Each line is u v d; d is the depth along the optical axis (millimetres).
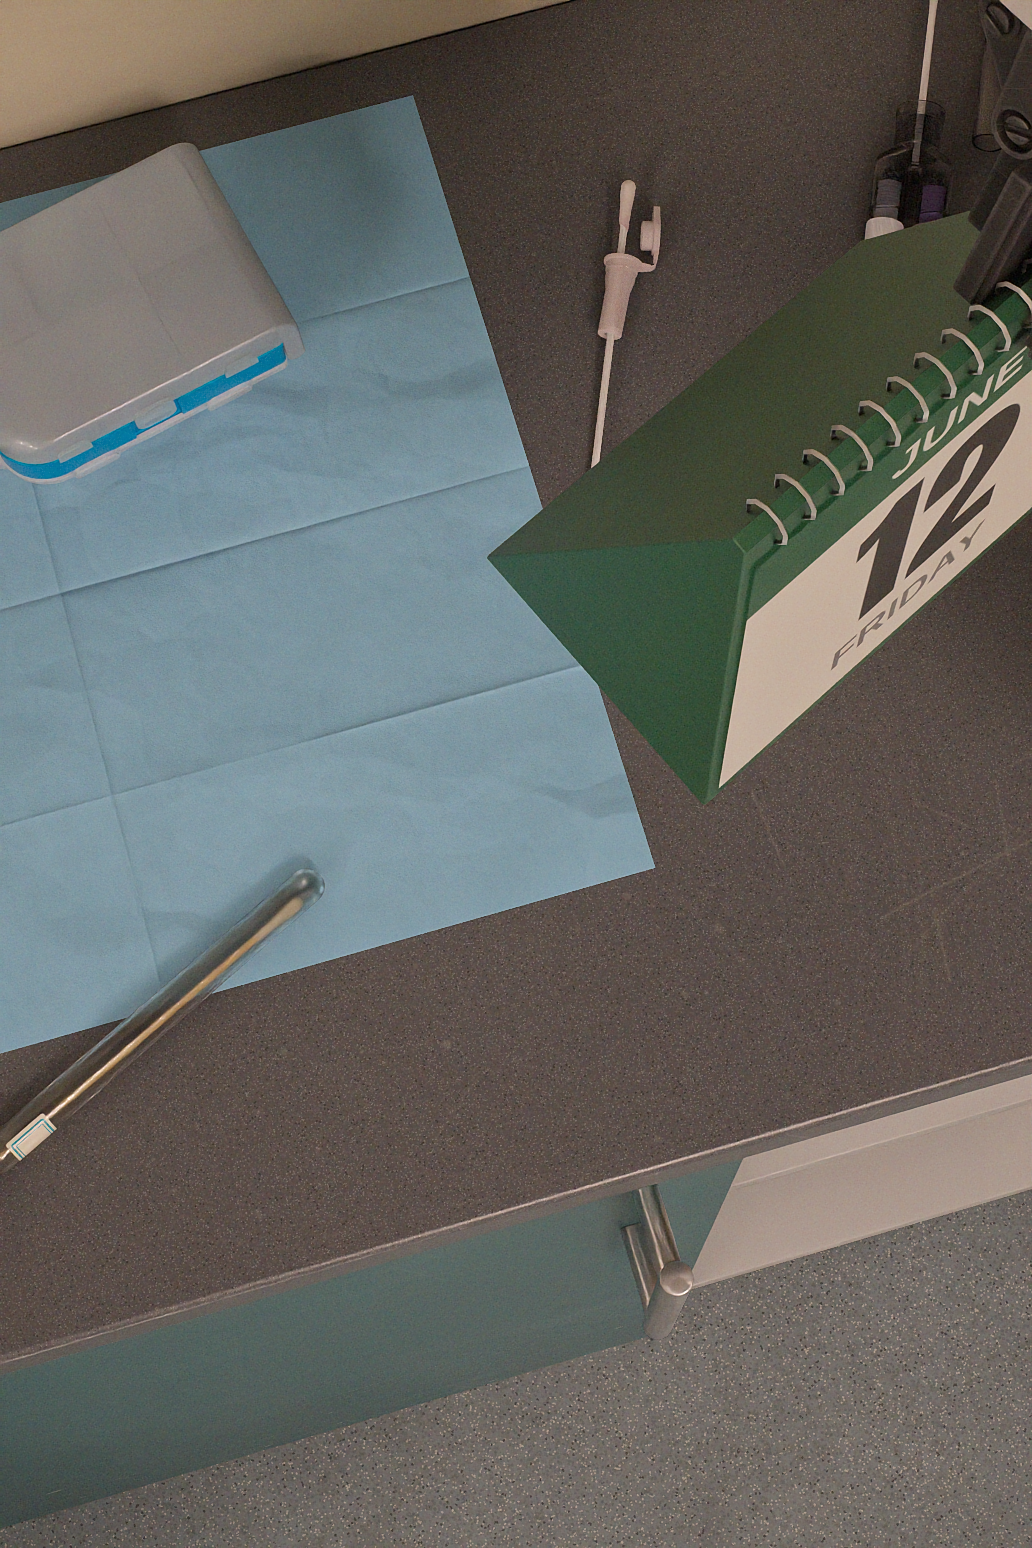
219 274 900
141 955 881
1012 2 500
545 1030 873
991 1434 1710
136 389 891
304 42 960
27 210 958
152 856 890
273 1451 1712
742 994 875
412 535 921
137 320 897
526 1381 1722
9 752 901
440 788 896
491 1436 1713
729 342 941
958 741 899
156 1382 1126
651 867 887
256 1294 863
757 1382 1721
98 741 902
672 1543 1693
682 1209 1079
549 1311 1319
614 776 896
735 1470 1705
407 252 952
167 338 895
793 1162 1400
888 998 875
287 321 897
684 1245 1209
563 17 978
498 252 952
